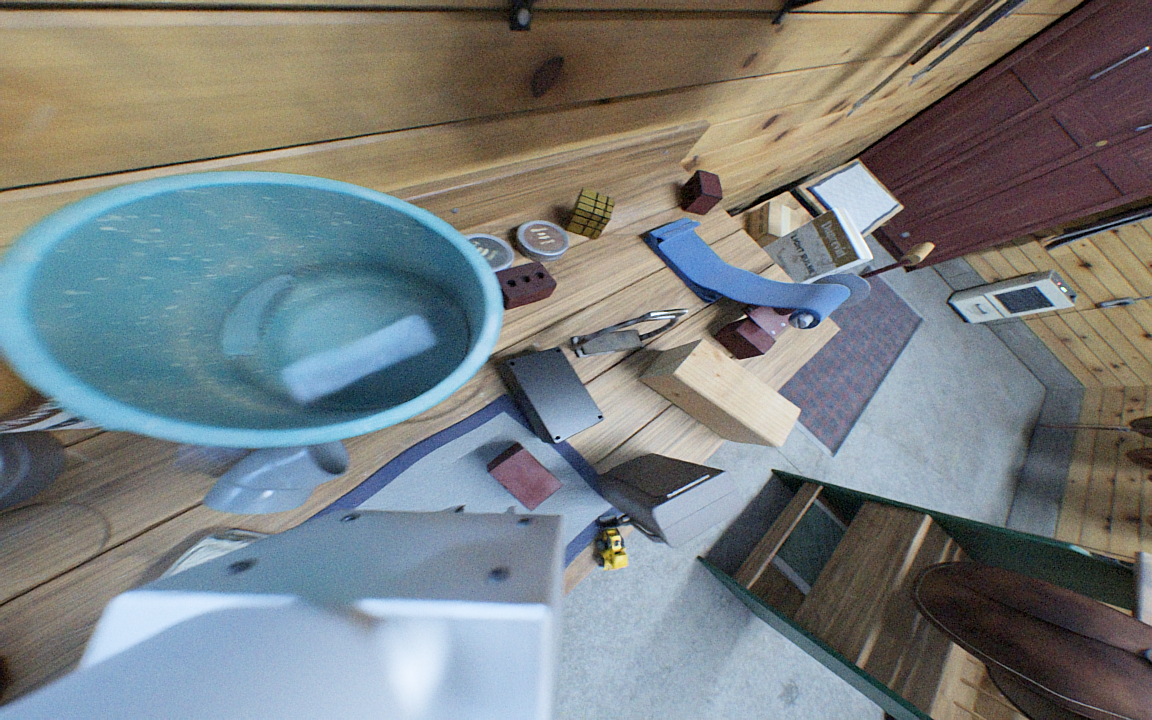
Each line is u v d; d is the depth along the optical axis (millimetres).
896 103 1312
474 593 78
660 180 579
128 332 179
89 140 173
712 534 1373
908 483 1873
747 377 394
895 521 1080
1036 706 772
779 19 382
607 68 320
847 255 916
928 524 1036
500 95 283
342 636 56
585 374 421
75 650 228
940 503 1916
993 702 1451
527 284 374
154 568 251
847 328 2103
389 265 289
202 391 192
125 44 150
